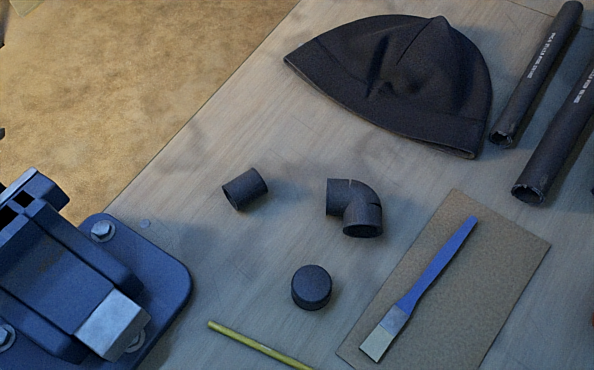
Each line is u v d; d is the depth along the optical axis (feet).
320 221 1.821
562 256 1.738
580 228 1.785
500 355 1.589
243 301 1.687
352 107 2.025
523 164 1.913
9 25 6.447
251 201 1.820
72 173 5.390
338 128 2.016
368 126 2.016
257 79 2.148
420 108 2.000
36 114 5.776
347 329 1.635
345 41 2.173
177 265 1.699
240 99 2.099
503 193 1.857
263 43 2.246
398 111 2.003
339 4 2.348
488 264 1.719
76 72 6.063
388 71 2.095
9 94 5.921
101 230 1.736
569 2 2.202
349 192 1.726
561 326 1.628
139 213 1.856
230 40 6.259
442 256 1.708
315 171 1.922
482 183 1.879
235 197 1.768
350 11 2.325
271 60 2.198
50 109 5.806
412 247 1.754
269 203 1.861
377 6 2.335
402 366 1.569
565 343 1.604
